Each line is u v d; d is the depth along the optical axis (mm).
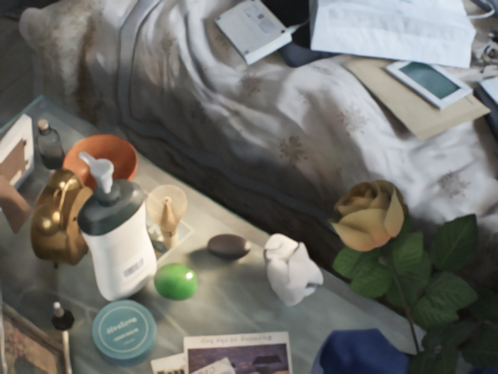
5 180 966
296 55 1597
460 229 620
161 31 1685
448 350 622
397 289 644
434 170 1468
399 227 575
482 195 1428
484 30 1777
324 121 1517
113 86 1848
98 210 790
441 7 1649
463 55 1620
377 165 1449
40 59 1949
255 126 1601
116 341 873
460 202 1415
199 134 1749
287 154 1611
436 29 1588
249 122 1604
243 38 1610
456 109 1530
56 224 874
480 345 607
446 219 1381
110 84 1848
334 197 1574
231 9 1674
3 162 951
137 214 826
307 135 1546
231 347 912
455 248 617
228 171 1763
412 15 1563
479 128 1550
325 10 1527
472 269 1430
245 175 1720
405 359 567
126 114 1887
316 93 1514
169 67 1672
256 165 1678
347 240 583
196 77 1637
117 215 798
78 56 1859
